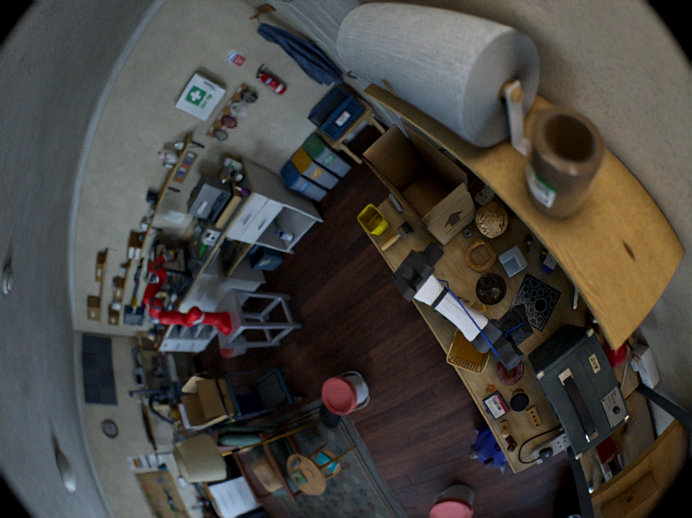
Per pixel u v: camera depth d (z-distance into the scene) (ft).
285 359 8.420
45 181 2.049
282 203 7.004
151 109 4.481
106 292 7.843
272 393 7.758
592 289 0.782
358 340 6.851
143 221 6.600
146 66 3.517
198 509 6.564
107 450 5.597
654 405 0.741
